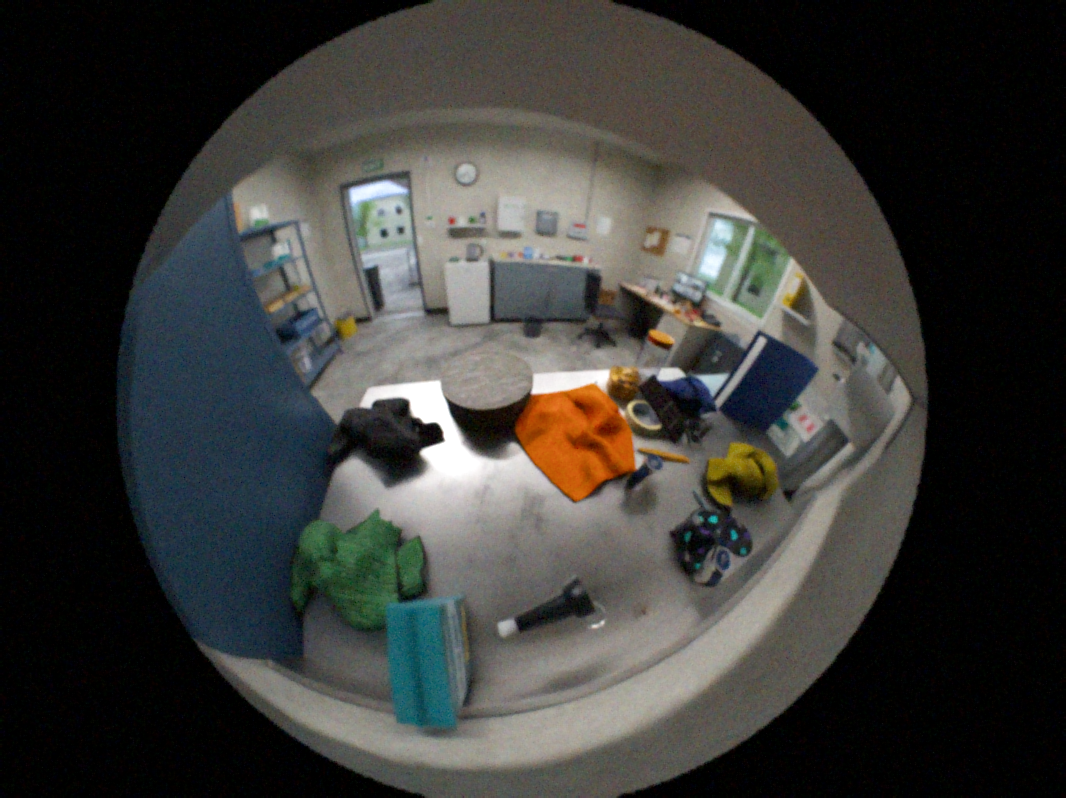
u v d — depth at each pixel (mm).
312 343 2016
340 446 356
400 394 508
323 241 1920
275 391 232
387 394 505
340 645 135
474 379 446
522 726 67
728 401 557
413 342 2461
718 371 1667
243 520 131
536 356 2354
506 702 96
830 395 771
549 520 319
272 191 809
